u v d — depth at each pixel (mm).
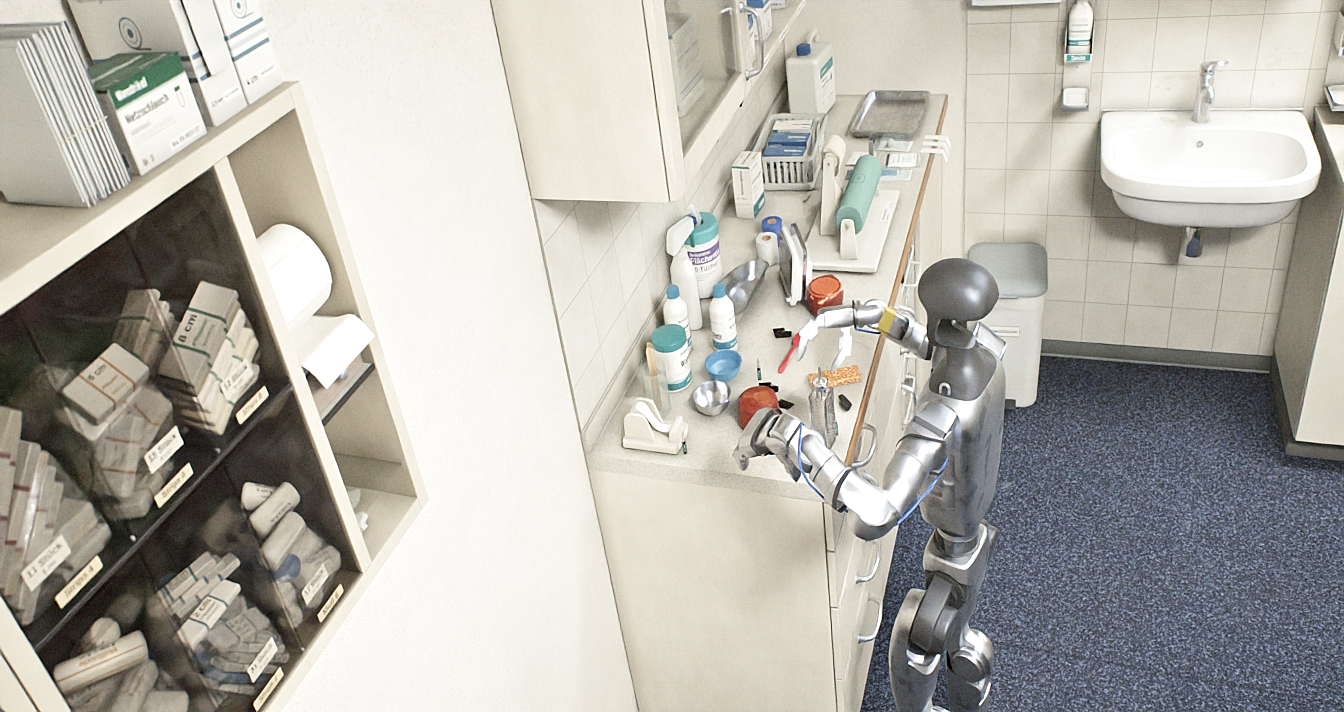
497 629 1892
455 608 1750
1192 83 3116
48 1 986
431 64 1588
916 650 2042
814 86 3315
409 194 1555
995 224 3571
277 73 1073
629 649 2484
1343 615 2681
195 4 961
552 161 1851
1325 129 2902
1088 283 3555
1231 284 3377
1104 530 3042
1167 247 3393
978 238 3620
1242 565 2860
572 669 2214
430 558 1668
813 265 2631
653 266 2501
